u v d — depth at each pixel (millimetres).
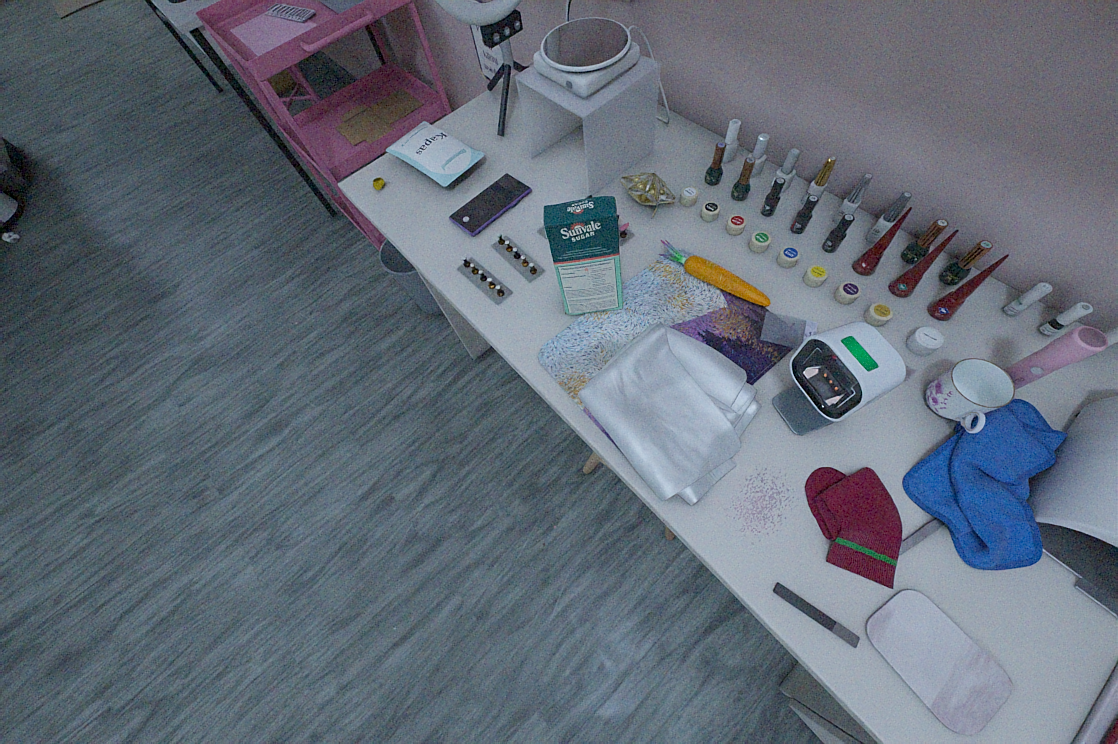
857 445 526
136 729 1139
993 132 511
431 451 1396
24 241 2110
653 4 732
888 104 572
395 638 1168
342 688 1130
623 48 623
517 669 1106
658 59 795
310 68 2544
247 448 1473
